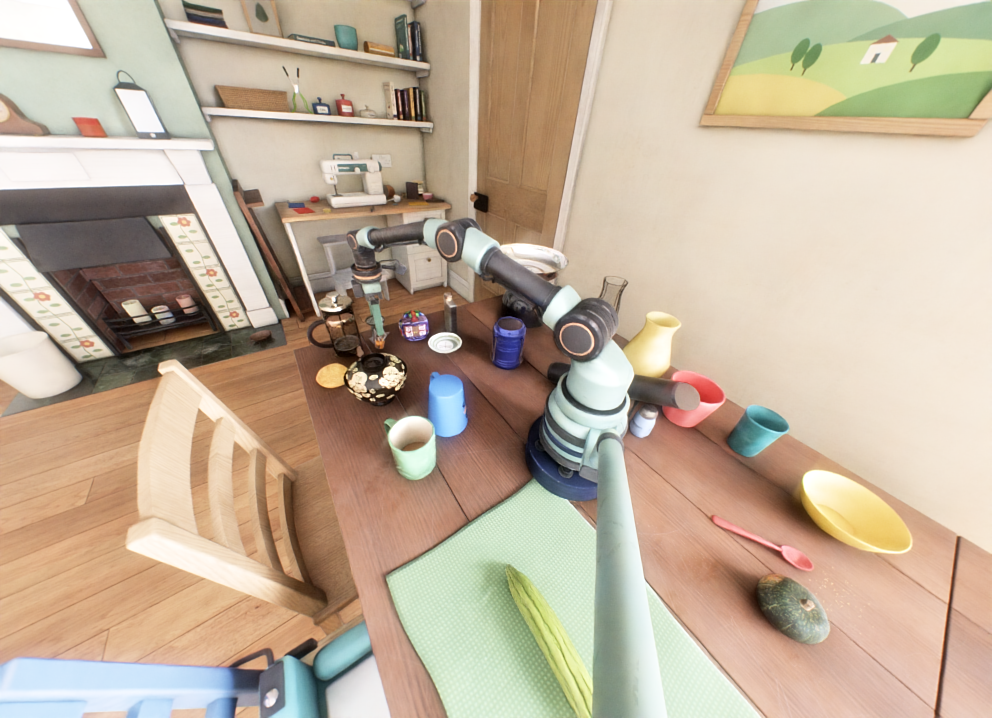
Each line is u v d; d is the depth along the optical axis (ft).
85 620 2.994
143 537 1.073
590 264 4.917
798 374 3.169
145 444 1.388
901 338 2.540
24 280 4.935
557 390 1.608
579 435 1.519
